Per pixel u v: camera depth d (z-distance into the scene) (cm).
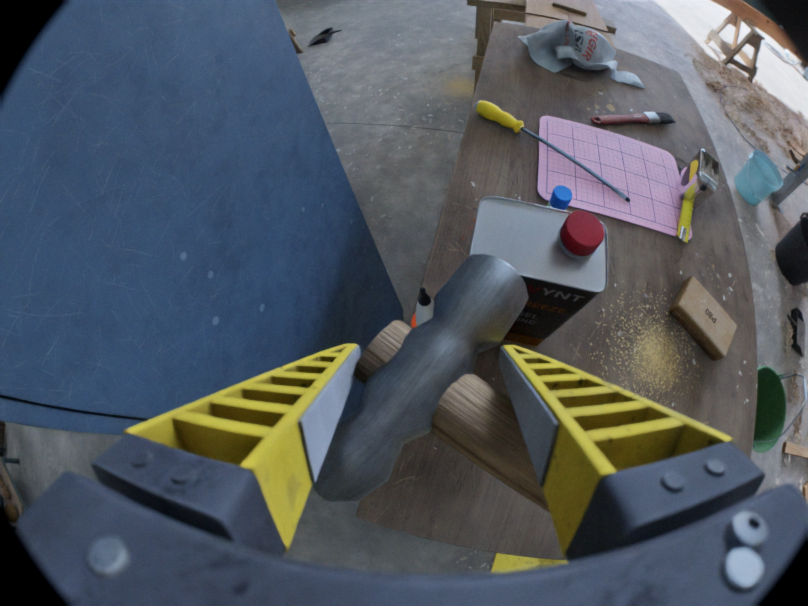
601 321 39.1
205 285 28.2
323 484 9.1
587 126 50.8
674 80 57.0
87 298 15.4
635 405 6.4
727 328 32.9
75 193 12.7
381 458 9.5
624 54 61.5
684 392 33.9
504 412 10.0
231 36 20.3
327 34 225.7
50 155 9.8
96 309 16.3
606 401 7.5
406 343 11.3
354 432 9.7
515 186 47.5
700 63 188.8
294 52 29.5
